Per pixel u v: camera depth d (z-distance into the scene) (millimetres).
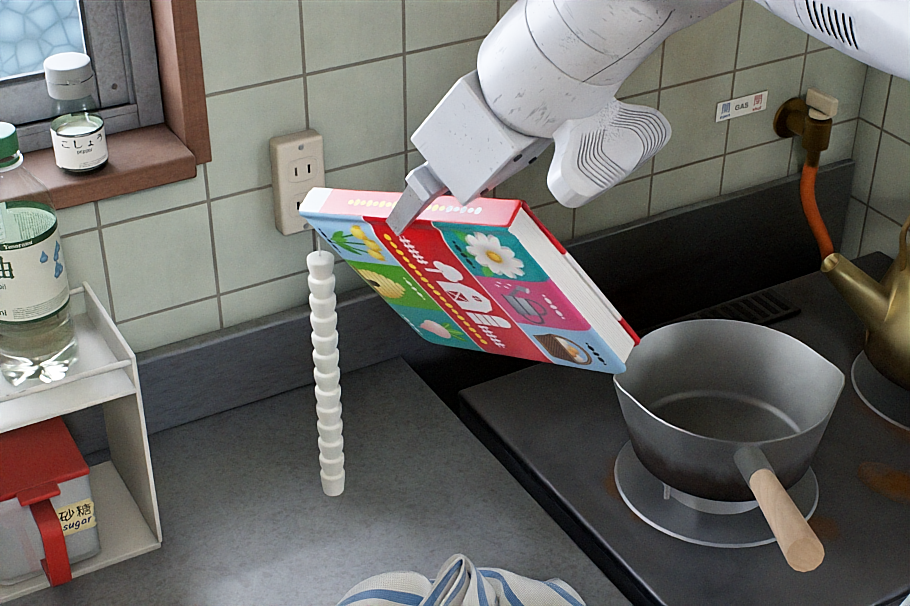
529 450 1299
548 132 772
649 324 1604
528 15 732
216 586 1147
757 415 1283
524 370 1408
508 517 1220
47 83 1120
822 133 1526
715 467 1152
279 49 1209
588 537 1223
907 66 490
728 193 1580
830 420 1340
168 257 1253
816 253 1695
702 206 1555
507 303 937
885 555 1182
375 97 1282
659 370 1283
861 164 1651
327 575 1158
